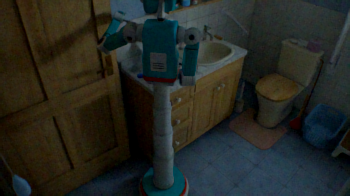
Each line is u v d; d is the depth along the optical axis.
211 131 2.559
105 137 1.942
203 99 2.109
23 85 1.324
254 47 3.021
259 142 2.427
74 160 1.822
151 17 1.889
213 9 2.337
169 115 1.453
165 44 1.140
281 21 2.615
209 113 2.313
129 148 2.180
